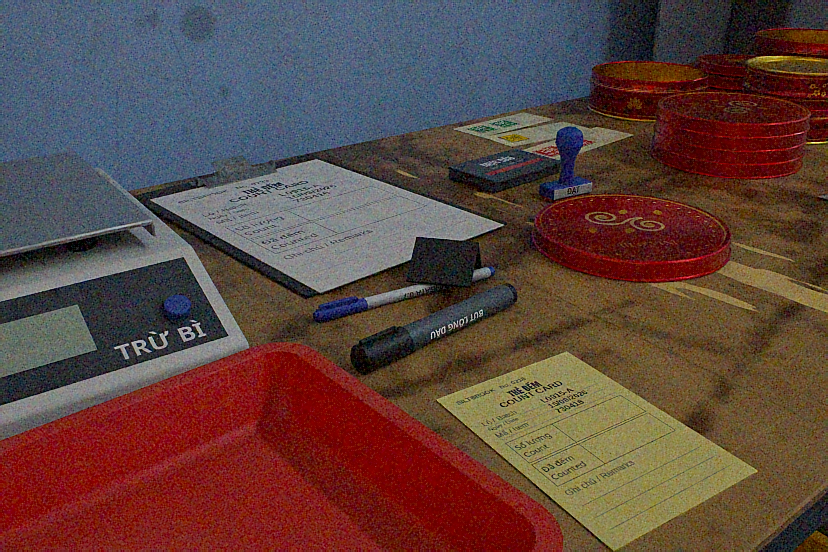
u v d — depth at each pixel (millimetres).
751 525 374
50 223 487
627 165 911
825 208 774
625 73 1232
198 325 459
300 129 1260
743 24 1787
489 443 433
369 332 551
